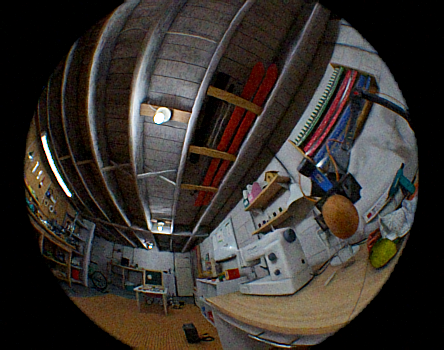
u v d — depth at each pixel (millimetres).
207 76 535
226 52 569
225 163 1062
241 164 1387
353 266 125
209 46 518
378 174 233
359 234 276
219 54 443
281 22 305
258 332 102
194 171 1340
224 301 355
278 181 857
